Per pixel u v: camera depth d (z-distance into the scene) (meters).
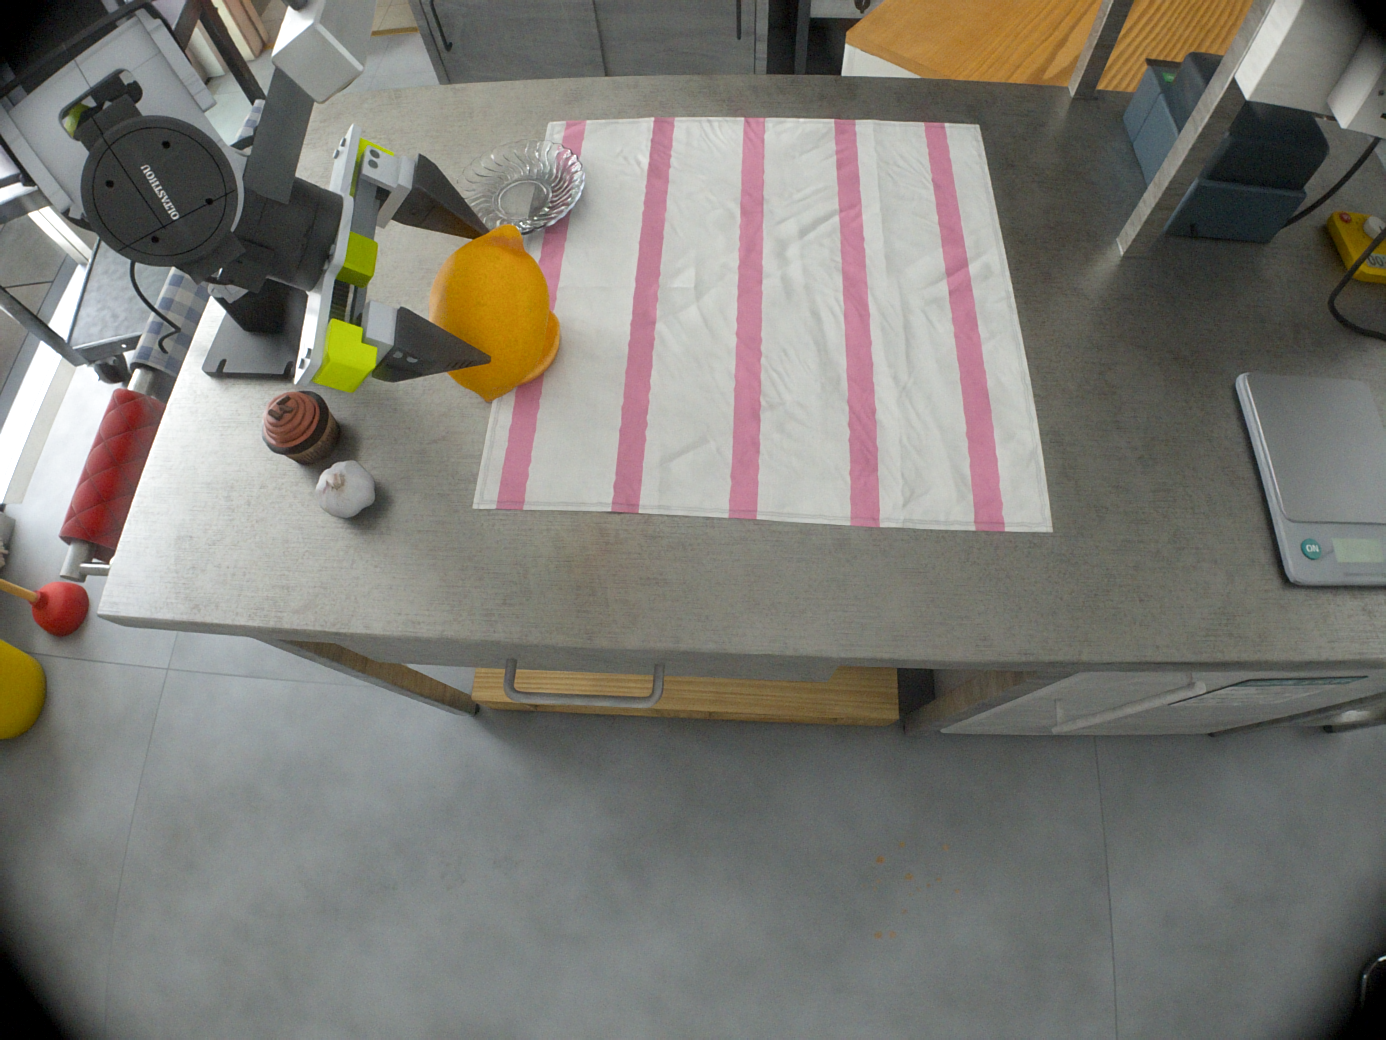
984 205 0.739
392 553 0.614
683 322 0.695
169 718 1.468
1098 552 0.586
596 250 0.736
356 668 0.966
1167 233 0.714
